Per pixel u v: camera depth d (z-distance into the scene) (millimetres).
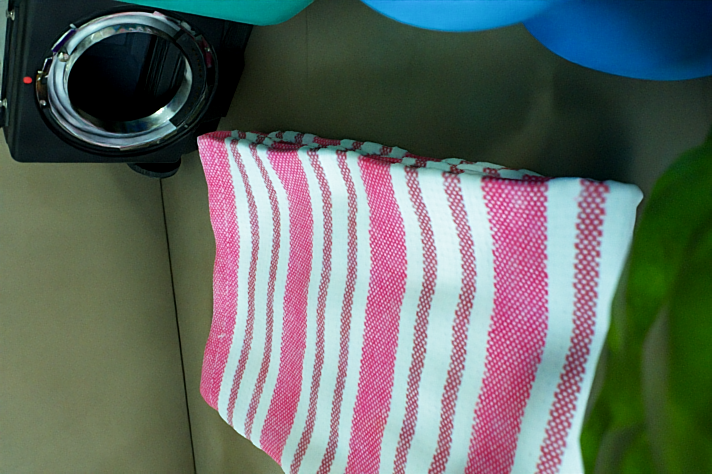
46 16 248
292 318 286
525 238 170
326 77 269
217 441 391
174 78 328
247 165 286
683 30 108
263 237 301
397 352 226
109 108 352
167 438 414
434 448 214
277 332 298
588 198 153
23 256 372
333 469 261
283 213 284
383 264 230
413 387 220
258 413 306
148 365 412
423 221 203
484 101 200
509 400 184
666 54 115
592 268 156
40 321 373
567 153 178
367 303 239
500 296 186
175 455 415
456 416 204
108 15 264
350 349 250
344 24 256
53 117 291
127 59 332
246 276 314
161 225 432
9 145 293
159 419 412
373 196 221
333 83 265
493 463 189
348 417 254
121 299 407
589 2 100
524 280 175
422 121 224
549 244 163
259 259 304
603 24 111
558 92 178
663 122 155
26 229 375
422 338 215
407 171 196
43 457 364
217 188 308
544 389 172
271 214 292
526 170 186
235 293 322
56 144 299
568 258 159
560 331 169
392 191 208
